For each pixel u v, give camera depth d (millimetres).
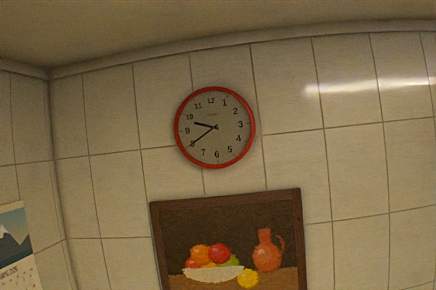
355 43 1076
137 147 1186
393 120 1067
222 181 1150
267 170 1129
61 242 1199
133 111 1185
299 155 1113
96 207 1215
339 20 1053
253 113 1130
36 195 1093
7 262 868
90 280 1231
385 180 1075
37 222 1074
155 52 1157
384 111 1070
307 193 1112
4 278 834
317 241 1111
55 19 764
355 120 1084
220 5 861
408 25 1034
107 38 996
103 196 1210
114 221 1207
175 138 1127
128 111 1188
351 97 1084
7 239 893
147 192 1186
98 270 1224
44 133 1183
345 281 1100
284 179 1122
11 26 724
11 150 984
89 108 1209
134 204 1194
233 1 842
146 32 1002
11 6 616
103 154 1207
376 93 1072
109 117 1198
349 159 1091
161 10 845
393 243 1074
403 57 1053
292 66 1108
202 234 1148
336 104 1092
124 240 1204
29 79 1105
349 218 1096
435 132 1045
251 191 1137
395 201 1071
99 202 1213
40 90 1173
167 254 1167
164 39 1099
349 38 1078
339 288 1104
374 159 1079
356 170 1088
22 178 1026
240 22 1017
